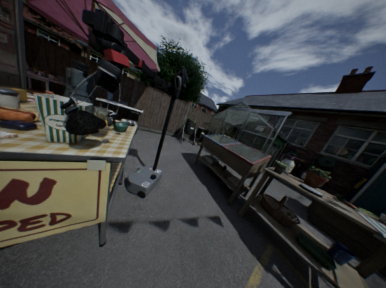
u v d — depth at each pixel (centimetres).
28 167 23.1
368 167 217.9
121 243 56.3
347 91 420.4
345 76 429.8
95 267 44.8
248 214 117.2
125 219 68.9
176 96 91.8
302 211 166.7
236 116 595.7
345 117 260.5
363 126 234.0
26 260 39.2
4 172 21.3
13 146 22.4
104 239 51.6
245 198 147.8
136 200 85.8
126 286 43.0
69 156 27.3
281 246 89.8
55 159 25.9
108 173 34.4
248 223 104.0
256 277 62.0
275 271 68.7
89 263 45.2
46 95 26.8
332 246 69.5
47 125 26.6
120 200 80.4
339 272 59.4
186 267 56.3
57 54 167.6
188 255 62.1
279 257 79.4
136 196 89.4
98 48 27.0
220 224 92.0
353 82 409.5
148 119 301.6
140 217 73.9
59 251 45.0
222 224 92.7
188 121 318.7
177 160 192.3
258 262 71.0
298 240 71.8
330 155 270.7
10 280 34.0
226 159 136.9
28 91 137.8
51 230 30.9
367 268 61.7
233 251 73.1
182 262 57.9
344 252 63.4
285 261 77.6
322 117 298.2
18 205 24.5
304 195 249.9
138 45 215.8
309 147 312.7
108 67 24.4
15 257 38.8
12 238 26.2
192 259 60.8
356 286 54.1
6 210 23.6
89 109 34.1
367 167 219.0
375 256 60.4
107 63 24.0
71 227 34.2
